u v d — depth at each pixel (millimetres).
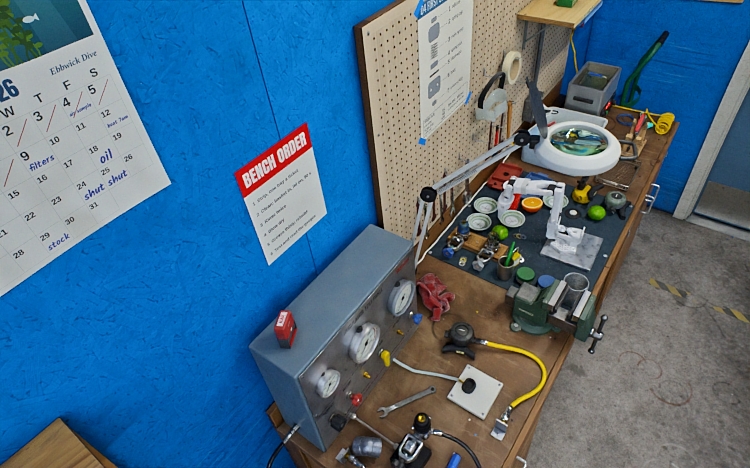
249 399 1255
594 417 2208
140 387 938
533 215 1909
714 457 2037
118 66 691
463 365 1469
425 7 1230
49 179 663
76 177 693
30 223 663
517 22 1751
